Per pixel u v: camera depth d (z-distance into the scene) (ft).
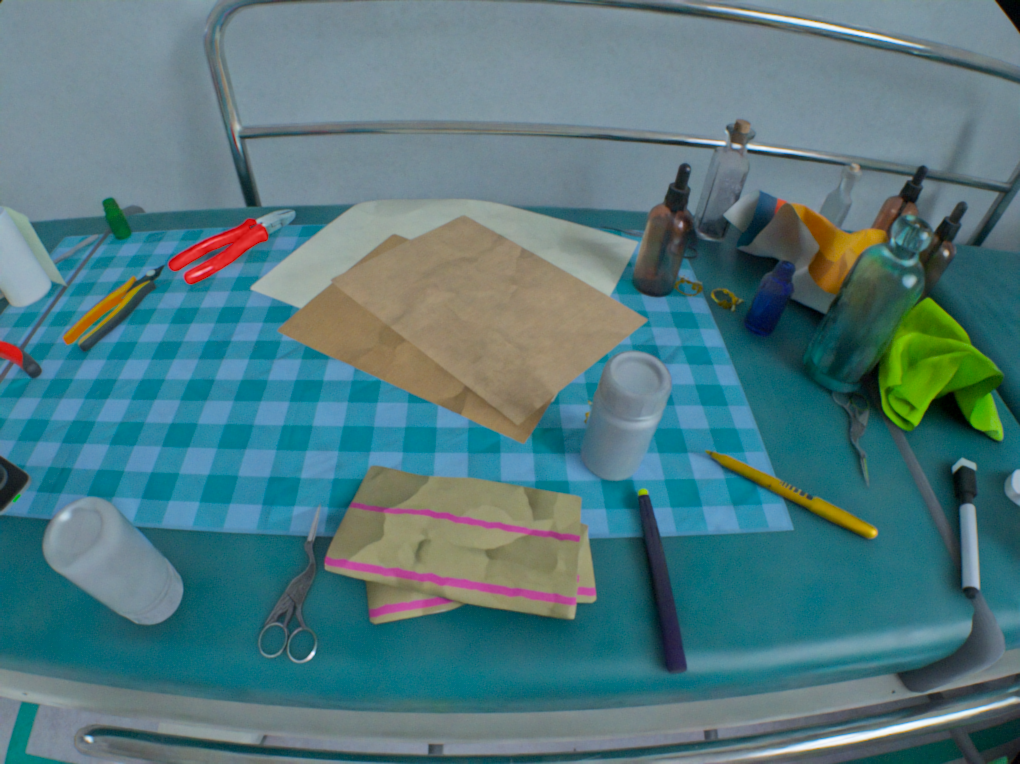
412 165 2.528
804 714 1.304
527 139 2.441
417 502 1.231
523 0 1.703
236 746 1.056
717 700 1.280
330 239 1.957
